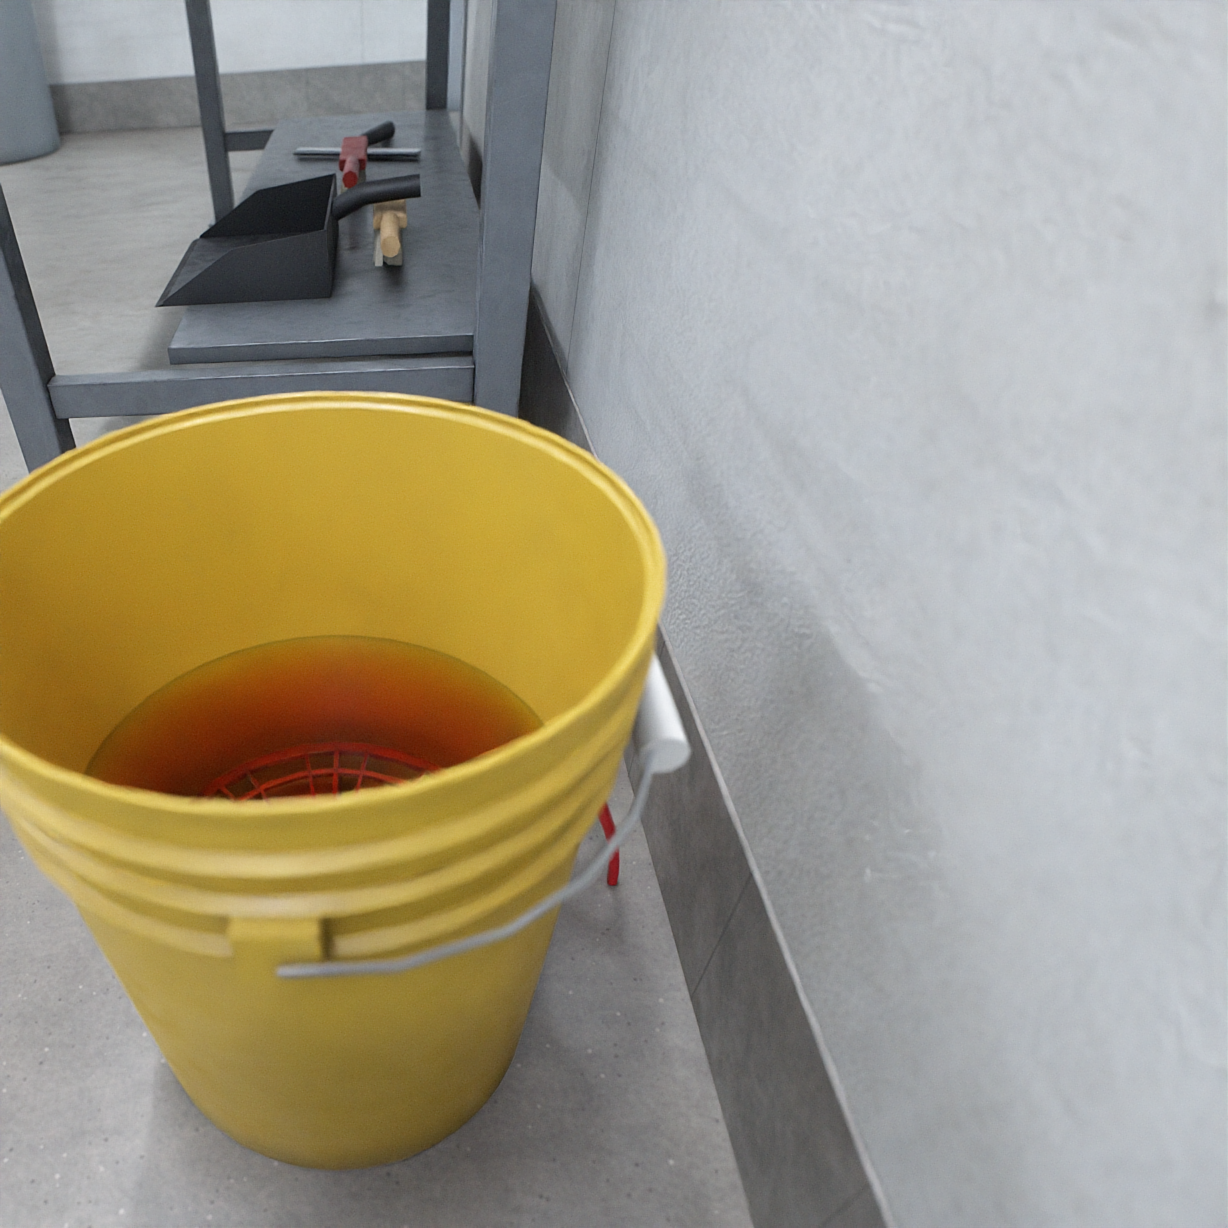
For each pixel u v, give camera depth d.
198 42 1.875
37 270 1.932
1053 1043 0.265
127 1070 0.571
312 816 0.250
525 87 0.735
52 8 2.955
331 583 0.531
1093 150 0.245
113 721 0.503
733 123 0.497
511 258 0.830
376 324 0.964
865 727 0.367
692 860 0.578
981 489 0.293
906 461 0.335
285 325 0.978
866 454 0.363
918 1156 0.335
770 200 0.450
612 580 0.381
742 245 0.486
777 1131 0.452
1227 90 0.203
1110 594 0.241
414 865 0.284
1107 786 0.243
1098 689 0.246
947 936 0.315
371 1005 0.353
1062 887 0.260
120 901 0.319
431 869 0.290
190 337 0.968
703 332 0.548
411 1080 0.427
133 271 1.884
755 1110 0.480
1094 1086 0.250
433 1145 0.523
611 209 0.768
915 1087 0.336
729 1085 0.518
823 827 0.405
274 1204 0.507
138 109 3.149
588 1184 0.506
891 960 0.351
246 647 0.553
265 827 0.257
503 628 0.491
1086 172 0.247
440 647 0.537
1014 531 0.278
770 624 0.458
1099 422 0.244
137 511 0.459
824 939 0.405
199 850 0.270
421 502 0.478
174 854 0.271
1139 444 0.231
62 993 0.615
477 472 0.447
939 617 0.316
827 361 0.394
